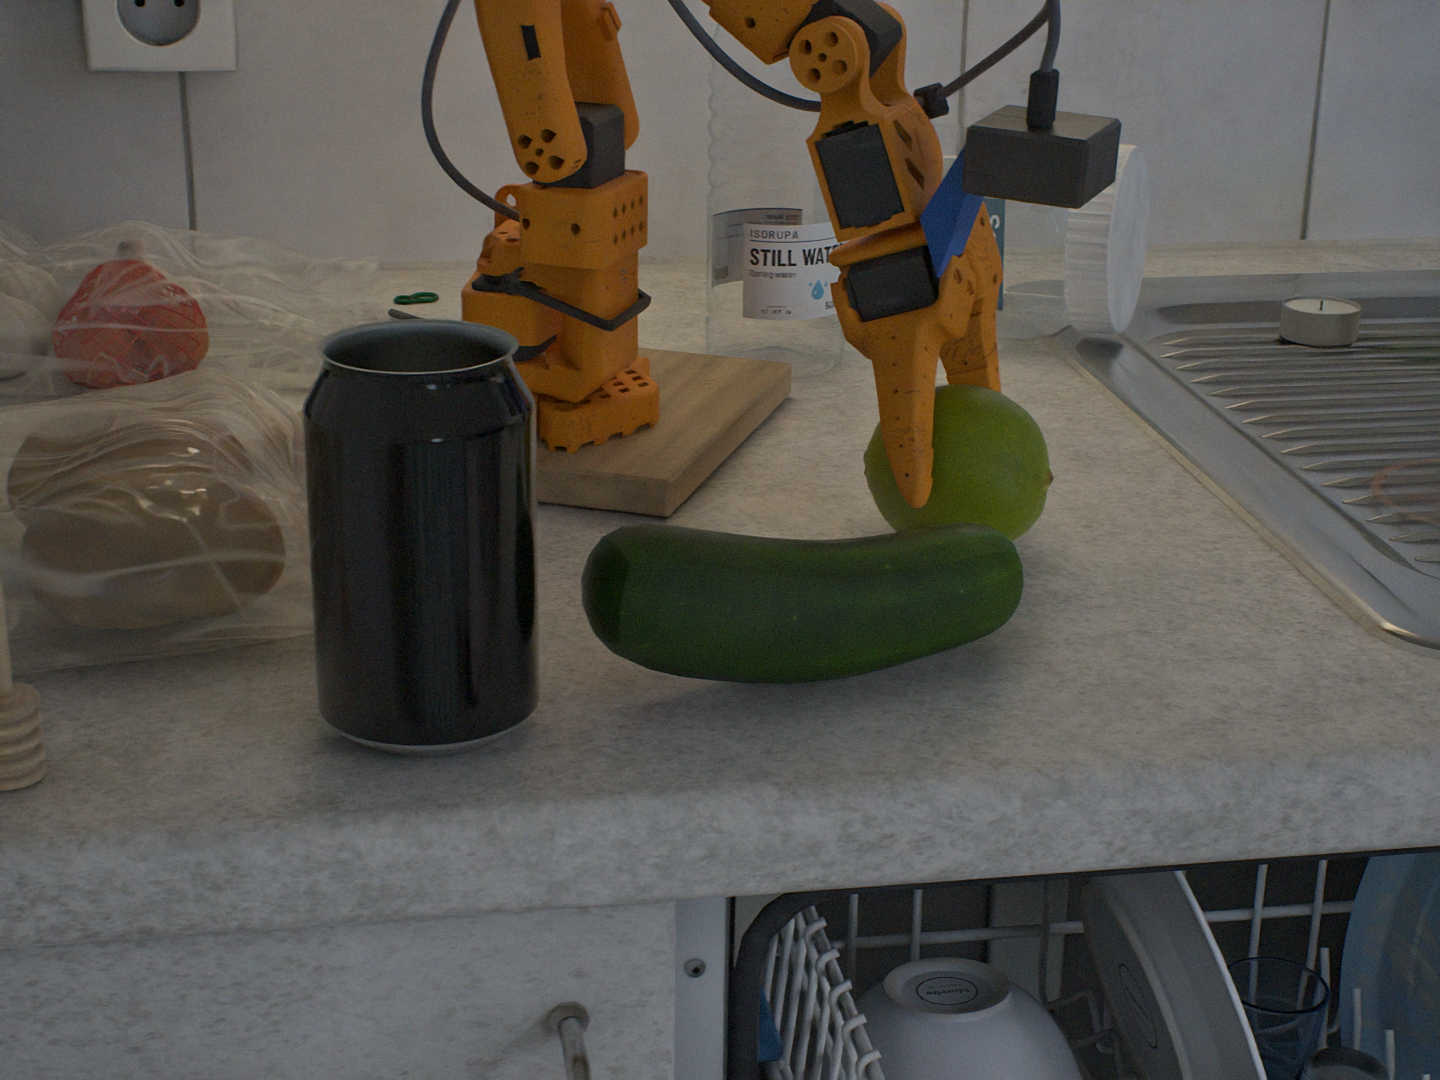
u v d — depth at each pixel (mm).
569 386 863
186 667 712
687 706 691
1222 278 1199
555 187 836
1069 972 1385
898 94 809
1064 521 852
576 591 778
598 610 672
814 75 777
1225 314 1160
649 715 684
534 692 665
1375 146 1268
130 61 1103
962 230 775
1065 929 1046
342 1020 668
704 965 737
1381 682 716
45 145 1145
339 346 646
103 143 1150
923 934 1036
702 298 1158
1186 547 828
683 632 667
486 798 631
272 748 659
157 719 676
